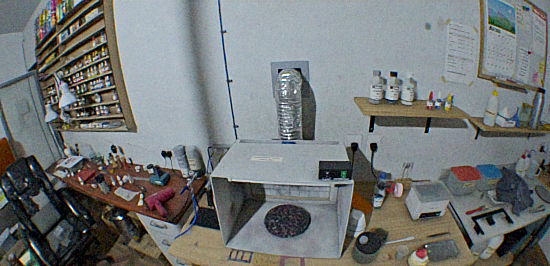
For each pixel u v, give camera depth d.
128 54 0.988
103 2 0.778
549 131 0.435
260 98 0.962
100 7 0.866
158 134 1.195
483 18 0.508
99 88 1.090
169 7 0.831
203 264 0.663
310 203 0.922
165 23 0.873
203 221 0.855
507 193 0.573
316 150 0.741
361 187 0.986
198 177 1.175
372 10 0.686
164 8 0.837
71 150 1.502
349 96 0.872
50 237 0.900
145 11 0.855
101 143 1.404
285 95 0.765
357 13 0.707
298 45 0.821
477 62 0.627
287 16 0.774
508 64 0.544
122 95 1.070
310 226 0.798
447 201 0.642
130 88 1.089
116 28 0.924
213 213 0.902
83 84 1.166
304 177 0.601
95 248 1.367
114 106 1.178
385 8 0.667
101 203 1.935
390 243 0.648
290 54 0.845
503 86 0.613
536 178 0.579
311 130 0.982
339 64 0.821
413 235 0.650
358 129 0.930
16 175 0.782
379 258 0.600
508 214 0.513
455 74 0.692
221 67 0.930
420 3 0.610
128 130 1.247
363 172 1.025
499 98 0.648
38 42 1.014
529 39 0.411
